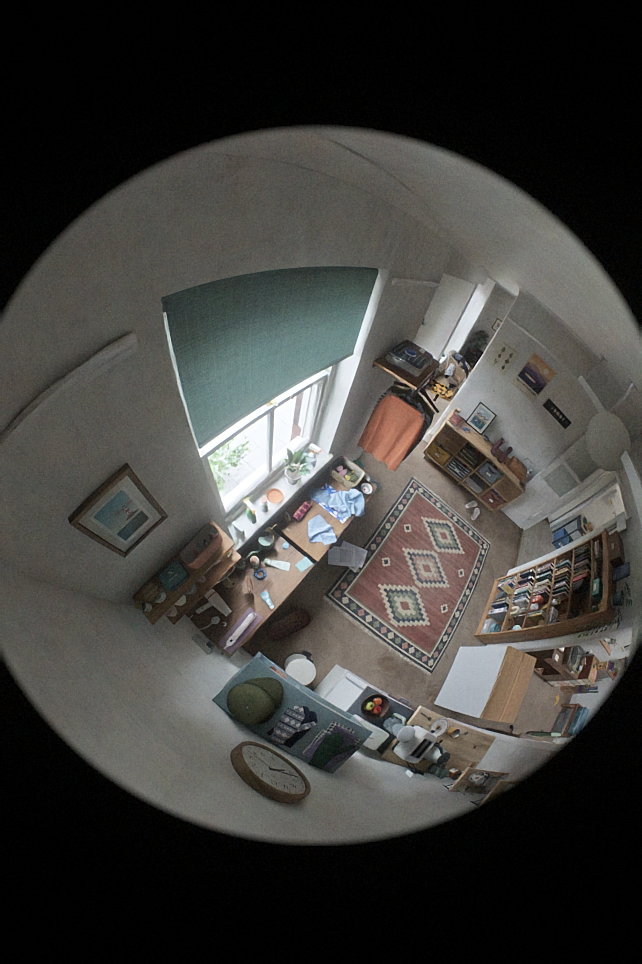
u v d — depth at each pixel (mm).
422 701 1823
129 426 439
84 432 338
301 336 796
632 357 263
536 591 1789
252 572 1648
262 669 783
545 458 2415
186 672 736
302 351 869
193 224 222
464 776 553
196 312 424
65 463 325
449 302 3016
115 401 370
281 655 1970
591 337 723
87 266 142
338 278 684
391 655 2097
